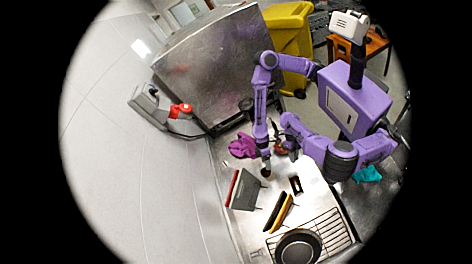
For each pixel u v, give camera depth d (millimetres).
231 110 1166
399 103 1227
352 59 355
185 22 2523
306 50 1783
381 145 276
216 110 1121
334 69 520
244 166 1013
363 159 277
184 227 453
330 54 1764
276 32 1410
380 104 344
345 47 1307
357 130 457
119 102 470
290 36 1358
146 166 470
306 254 436
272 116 1148
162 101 652
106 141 342
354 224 487
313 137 392
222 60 856
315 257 416
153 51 1024
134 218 296
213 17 794
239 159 1062
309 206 683
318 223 602
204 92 980
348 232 468
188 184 655
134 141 472
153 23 1337
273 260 571
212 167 999
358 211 518
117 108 448
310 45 1910
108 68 453
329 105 604
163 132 693
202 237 496
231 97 1077
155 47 1103
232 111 1176
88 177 225
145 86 564
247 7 649
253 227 745
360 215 497
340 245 447
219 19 668
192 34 689
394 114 1230
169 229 385
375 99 363
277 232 672
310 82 2241
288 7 1367
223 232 649
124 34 653
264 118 661
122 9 690
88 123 291
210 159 1045
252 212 805
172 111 668
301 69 612
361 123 414
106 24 471
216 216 696
